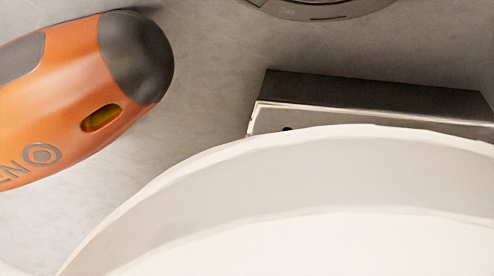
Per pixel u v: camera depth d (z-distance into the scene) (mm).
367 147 105
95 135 212
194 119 249
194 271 84
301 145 108
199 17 222
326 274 78
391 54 231
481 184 98
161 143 256
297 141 109
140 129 252
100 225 116
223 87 240
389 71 235
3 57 213
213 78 237
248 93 241
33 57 208
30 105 209
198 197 101
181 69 235
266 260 82
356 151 104
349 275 77
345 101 230
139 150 258
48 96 207
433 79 238
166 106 245
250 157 107
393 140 107
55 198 274
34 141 211
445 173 99
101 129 211
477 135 234
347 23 224
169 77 211
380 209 90
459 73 236
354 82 236
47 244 291
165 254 90
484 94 242
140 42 205
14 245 292
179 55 231
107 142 219
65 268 113
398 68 235
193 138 254
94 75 205
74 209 278
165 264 88
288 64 234
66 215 280
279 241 85
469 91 240
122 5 219
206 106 245
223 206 96
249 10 220
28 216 281
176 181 111
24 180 221
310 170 100
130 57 204
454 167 101
